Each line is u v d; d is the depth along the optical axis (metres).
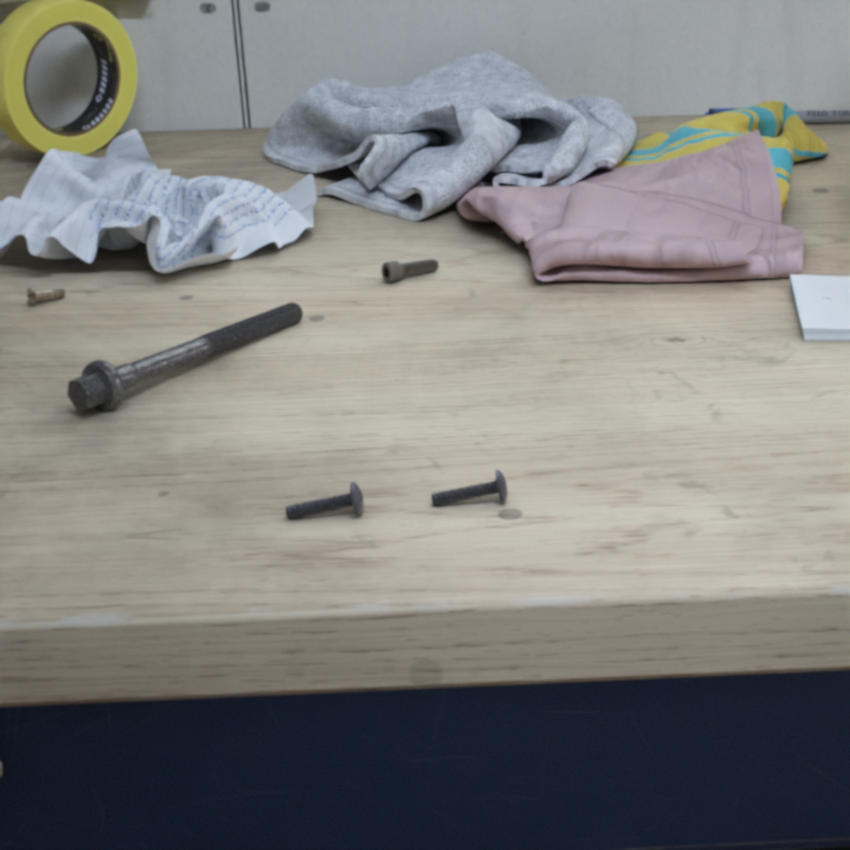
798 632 0.646
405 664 0.643
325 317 0.912
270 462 0.749
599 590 0.642
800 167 1.159
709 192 1.027
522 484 0.725
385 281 0.960
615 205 1.004
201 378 0.838
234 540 0.683
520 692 0.714
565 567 0.658
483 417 0.789
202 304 0.934
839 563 0.658
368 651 0.640
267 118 1.288
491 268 0.980
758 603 0.641
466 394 0.814
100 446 0.767
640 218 0.999
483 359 0.854
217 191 1.015
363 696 0.711
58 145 1.201
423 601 0.637
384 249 1.015
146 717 0.709
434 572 0.657
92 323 0.910
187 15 1.259
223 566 0.664
